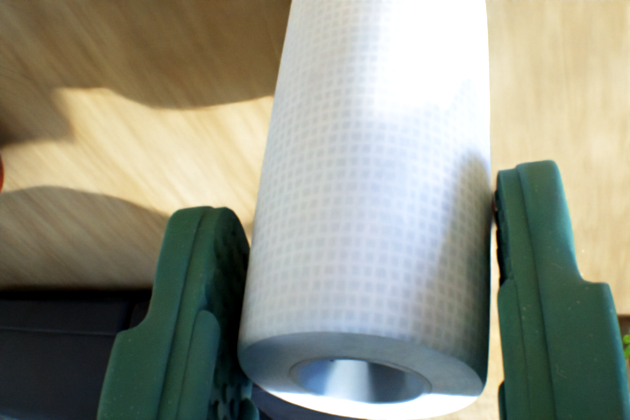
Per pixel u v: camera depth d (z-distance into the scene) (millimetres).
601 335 82
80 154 218
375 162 104
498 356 313
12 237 281
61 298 311
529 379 82
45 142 214
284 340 100
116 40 170
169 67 177
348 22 118
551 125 175
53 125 205
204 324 101
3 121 207
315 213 103
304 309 97
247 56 170
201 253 110
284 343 101
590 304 85
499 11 146
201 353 98
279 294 101
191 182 223
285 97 121
